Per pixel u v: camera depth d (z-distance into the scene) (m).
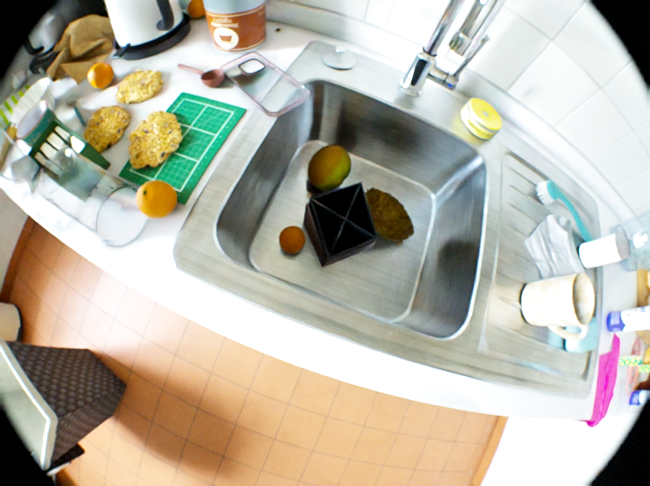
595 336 0.301
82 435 0.589
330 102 0.433
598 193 0.446
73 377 0.655
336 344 0.278
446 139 0.409
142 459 0.822
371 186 0.529
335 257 0.428
